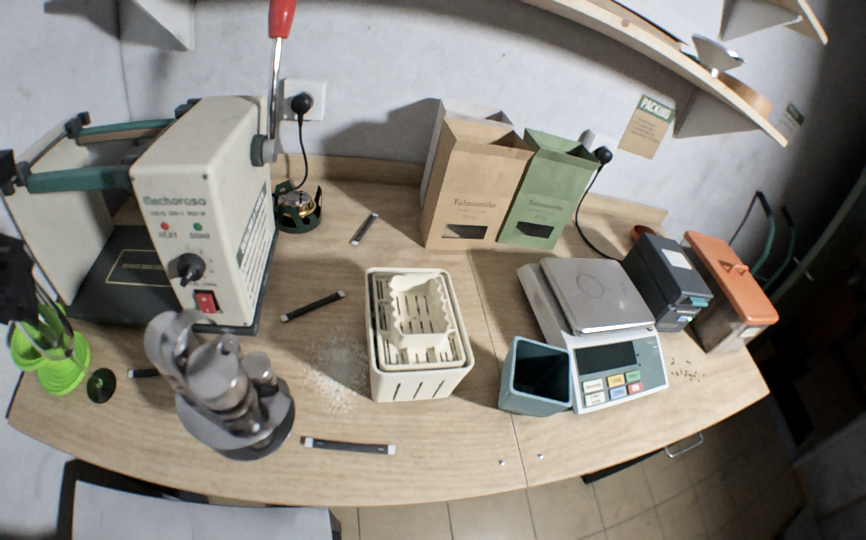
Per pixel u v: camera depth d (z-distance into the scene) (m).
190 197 0.273
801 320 2.284
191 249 0.316
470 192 0.586
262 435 0.298
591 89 0.684
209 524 0.344
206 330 0.411
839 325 1.761
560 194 0.646
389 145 0.749
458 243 0.670
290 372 0.426
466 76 0.650
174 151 0.267
